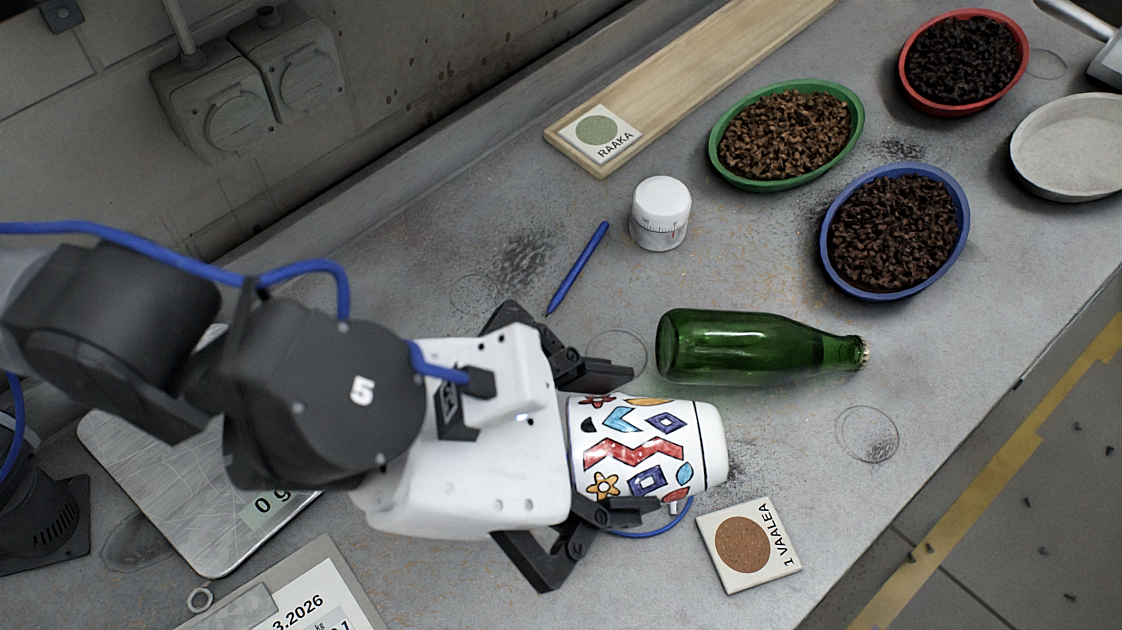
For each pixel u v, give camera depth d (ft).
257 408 1.114
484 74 3.319
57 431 2.799
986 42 3.739
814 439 2.815
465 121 3.271
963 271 3.184
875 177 3.292
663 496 1.748
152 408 1.182
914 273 3.051
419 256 3.192
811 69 3.756
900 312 3.084
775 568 2.561
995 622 5.434
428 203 3.328
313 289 3.108
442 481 1.376
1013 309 3.097
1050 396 6.295
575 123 3.518
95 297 1.139
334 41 2.487
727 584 2.534
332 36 2.463
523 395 1.215
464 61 3.195
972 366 2.969
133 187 2.533
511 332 1.251
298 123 2.822
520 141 3.508
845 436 2.822
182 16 2.240
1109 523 5.789
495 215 3.300
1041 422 6.182
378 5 2.752
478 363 1.274
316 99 2.532
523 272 3.159
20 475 2.375
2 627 2.471
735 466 2.760
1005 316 3.080
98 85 2.266
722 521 2.636
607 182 3.396
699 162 3.458
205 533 2.563
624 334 3.021
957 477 5.953
